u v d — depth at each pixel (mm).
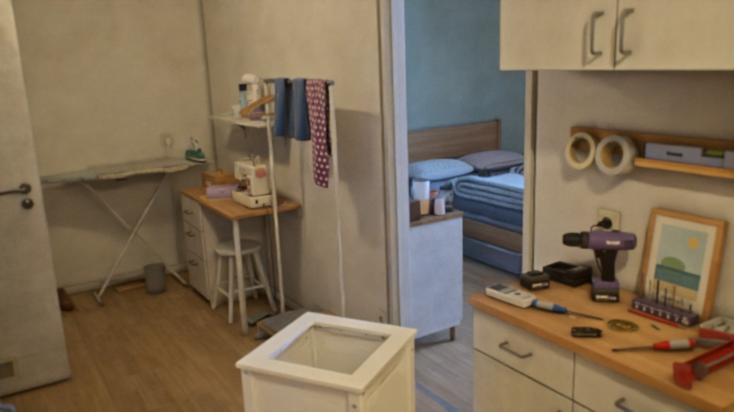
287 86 3419
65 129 4537
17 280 3227
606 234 1883
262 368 1812
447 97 6270
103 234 4797
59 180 4246
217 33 4689
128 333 4012
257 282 4351
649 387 1514
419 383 3262
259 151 4362
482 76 6456
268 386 1843
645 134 1851
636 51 1523
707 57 1383
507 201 4723
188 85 4935
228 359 3609
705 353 1487
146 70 4754
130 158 4804
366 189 3250
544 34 1749
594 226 2078
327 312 3578
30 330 3300
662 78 1799
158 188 4682
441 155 6298
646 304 1825
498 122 6613
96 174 4346
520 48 1831
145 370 3520
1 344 3240
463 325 3926
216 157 5137
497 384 1984
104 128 4671
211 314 4257
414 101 6072
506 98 6678
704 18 1375
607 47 1589
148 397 3234
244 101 4229
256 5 4034
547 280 2046
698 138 1721
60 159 4554
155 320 4196
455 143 6365
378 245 3236
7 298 3218
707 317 1730
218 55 4742
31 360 3328
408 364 2016
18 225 3186
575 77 2050
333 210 3587
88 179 4291
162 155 4924
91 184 4692
